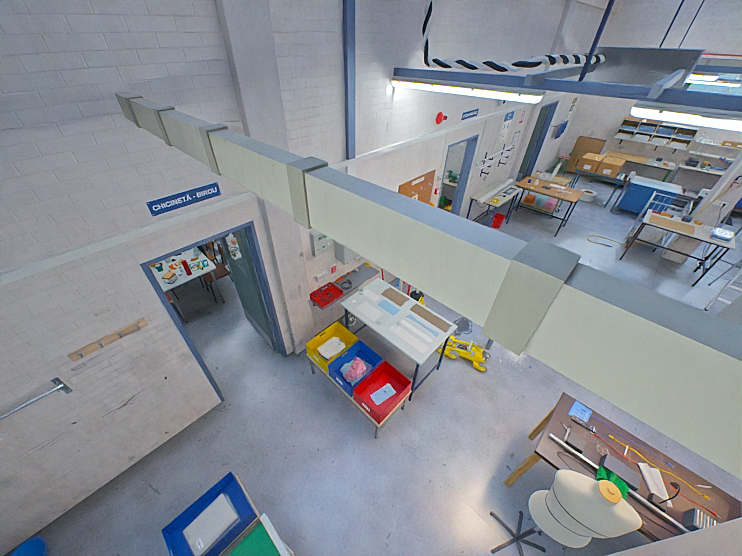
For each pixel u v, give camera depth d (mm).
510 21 4113
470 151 5194
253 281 3212
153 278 2257
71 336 2037
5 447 2045
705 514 1831
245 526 2216
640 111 1872
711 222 4974
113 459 2751
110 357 2300
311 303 3837
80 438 2422
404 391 2970
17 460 2141
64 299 1911
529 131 6442
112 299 2121
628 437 2321
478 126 4857
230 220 2500
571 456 2223
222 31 1849
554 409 2522
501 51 4306
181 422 3161
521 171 8496
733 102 1598
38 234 1678
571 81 2064
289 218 2828
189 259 4429
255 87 2071
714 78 3768
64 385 2143
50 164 1584
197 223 2312
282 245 2921
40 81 1425
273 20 2033
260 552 1916
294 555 2374
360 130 3072
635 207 6898
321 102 2598
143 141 1832
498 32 4028
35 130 1488
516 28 4309
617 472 2061
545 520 1872
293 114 2464
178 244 2281
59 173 1626
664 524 1889
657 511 1921
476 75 2485
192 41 1775
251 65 1988
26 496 2309
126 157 1808
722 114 1642
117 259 2028
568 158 8716
